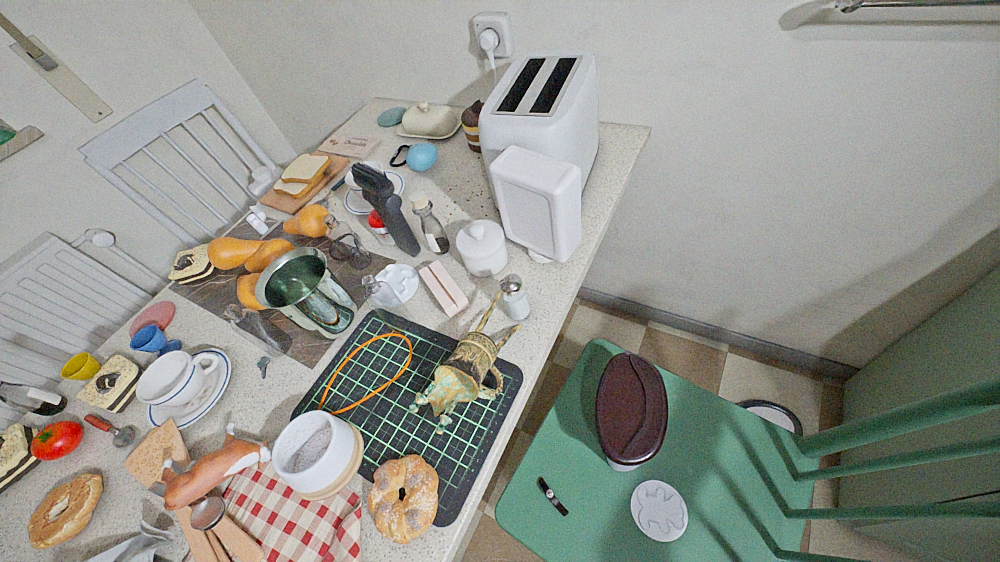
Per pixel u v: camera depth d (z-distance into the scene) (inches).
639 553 25.23
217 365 25.75
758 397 45.51
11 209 40.98
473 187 32.38
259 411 23.75
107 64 44.21
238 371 25.87
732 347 49.52
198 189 55.40
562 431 30.60
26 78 39.51
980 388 16.00
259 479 21.21
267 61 50.54
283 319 27.73
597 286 54.55
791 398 44.77
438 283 25.46
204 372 24.76
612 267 49.68
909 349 34.82
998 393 15.39
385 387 22.87
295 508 19.88
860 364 42.31
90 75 43.30
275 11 42.95
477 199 31.38
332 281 23.70
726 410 29.18
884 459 19.60
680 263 43.40
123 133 43.75
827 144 27.49
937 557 31.47
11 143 38.68
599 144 32.45
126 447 24.10
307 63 47.13
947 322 31.10
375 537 18.44
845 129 26.29
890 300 34.62
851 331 39.39
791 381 45.83
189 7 49.10
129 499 22.03
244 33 48.38
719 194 34.53
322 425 21.13
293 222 31.59
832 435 23.81
